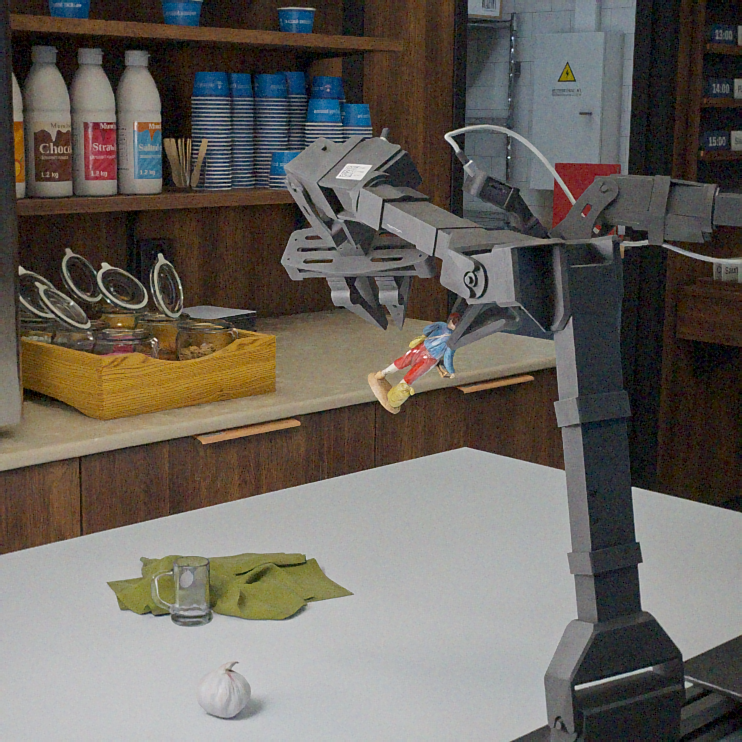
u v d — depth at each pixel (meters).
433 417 2.544
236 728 1.316
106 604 1.640
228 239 3.099
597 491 0.936
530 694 1.401
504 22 5.935
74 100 2.528
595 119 5.519
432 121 3.502
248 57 3.068
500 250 0.941
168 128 2.946
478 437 2.641
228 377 2.287
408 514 2.021
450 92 3.533
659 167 4.234
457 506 2.065
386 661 1.480
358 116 2.964
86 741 1.285
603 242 0.955
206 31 2.630
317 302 3.313
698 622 1.606
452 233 1.022
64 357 2.183
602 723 0.925
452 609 1.637
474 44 6.094
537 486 2.182
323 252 1.314
